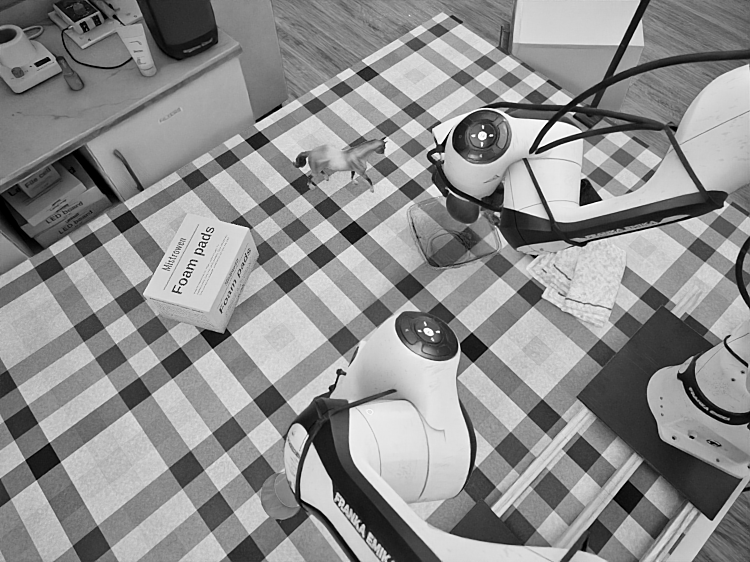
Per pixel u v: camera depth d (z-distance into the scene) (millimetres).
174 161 1422
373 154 1325
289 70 2510
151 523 913
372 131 1362
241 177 1285
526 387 1036
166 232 1206
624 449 981
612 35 1449
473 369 1053
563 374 1050
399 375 502
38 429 989
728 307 1125
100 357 1059
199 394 1024
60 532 905
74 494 935
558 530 913
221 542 900
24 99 1210
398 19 2702
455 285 1145
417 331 505
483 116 627
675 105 2419
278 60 2115
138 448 974
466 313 1113
